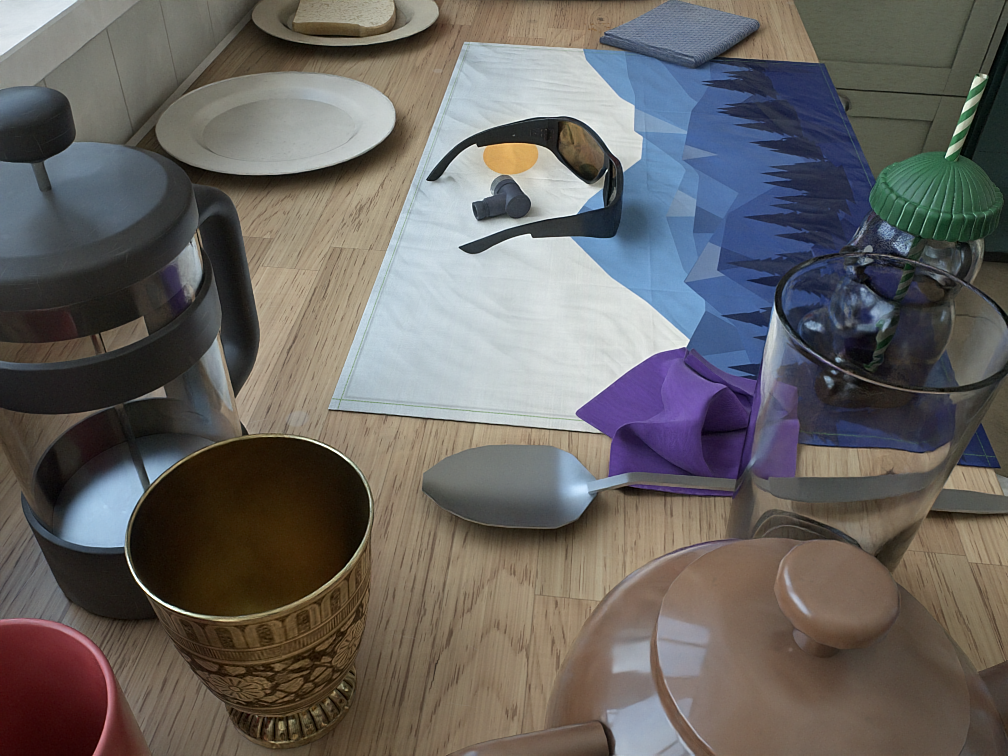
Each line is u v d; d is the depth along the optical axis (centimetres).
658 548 44.6
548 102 84.1
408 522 45.6
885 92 206.6
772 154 77.1
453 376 54.0
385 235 66.1
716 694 24.7
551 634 40.8
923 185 45.1
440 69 89.8
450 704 38.1
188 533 34.8
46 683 31.7
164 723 37.2
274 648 29.9
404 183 72.1
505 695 38.4
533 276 62.2
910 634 26.1
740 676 24.8
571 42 96.2
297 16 94.2
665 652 26.1
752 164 75.6
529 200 67.3
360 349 55.8
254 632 29.0
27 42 56.4
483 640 40.5
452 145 77.0
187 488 33.9
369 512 31.6
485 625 41.1
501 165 74.5
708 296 60.9
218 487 35.0
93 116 69.6
